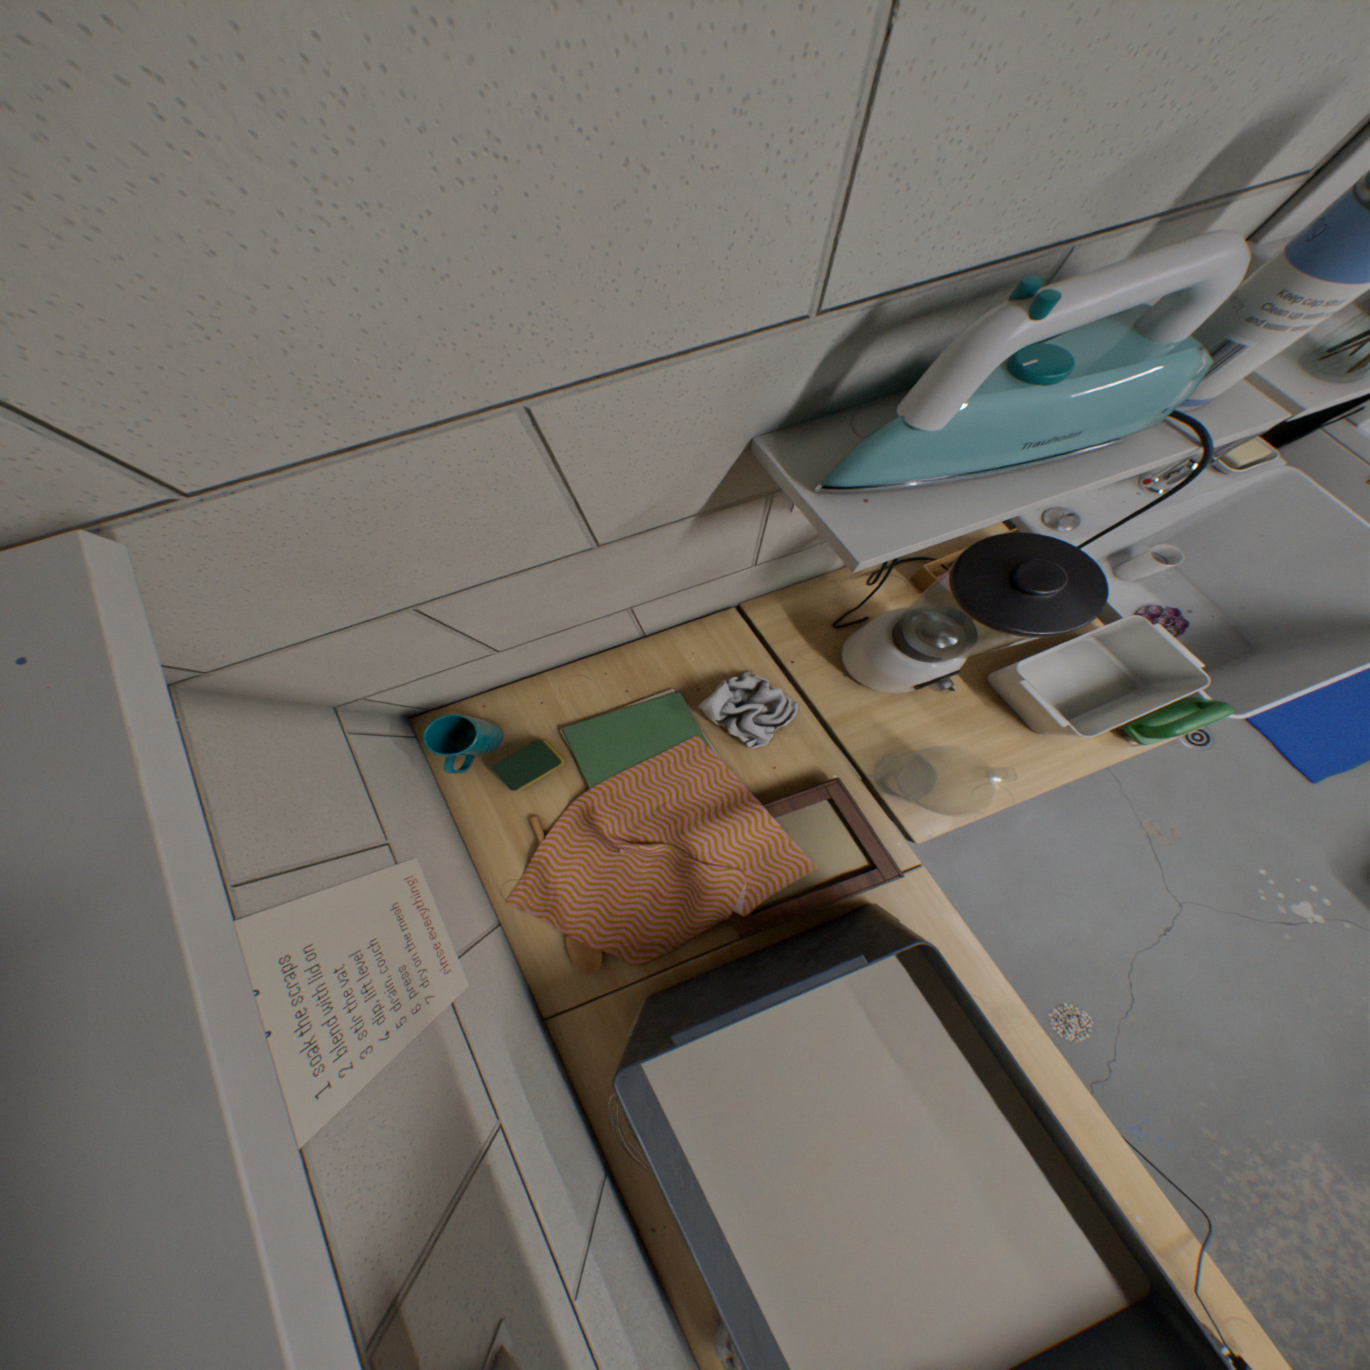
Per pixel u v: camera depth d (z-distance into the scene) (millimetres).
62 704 190
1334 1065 1303
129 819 176
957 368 277
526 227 201
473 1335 362
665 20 160
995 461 362
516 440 310
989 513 370
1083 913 1430
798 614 837
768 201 226
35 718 189
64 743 185
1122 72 227
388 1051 429
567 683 805
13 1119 148
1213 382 367
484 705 796
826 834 699
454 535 381
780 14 168
